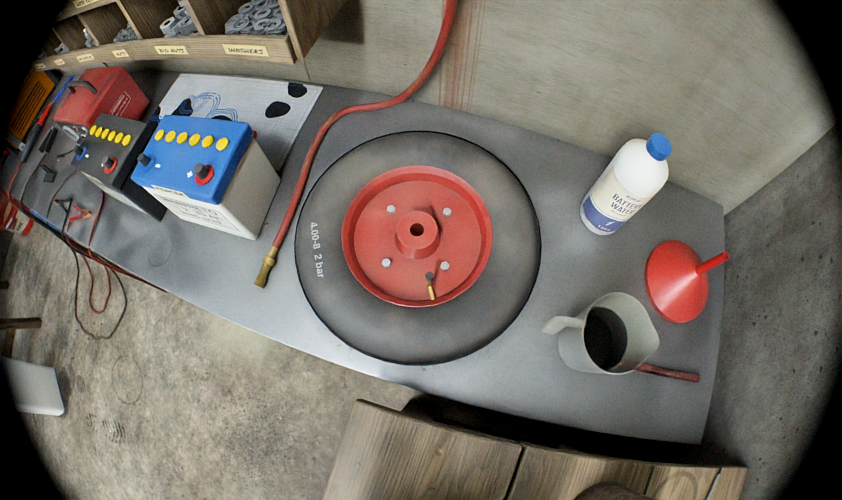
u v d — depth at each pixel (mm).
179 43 431
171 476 1163
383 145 625
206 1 388
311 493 1180
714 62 406
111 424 1212
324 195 597
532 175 709
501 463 429
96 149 538
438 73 673
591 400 580
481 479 423
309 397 1297
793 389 364
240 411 1272
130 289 1416
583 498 394
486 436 451
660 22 398
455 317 537
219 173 507
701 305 602
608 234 667
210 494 1153
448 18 488
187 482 1161
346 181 605
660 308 613
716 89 449
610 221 608
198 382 1301
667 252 628
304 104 766
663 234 672
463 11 519
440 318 538
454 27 556
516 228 578
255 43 417
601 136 682
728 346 598
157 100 800
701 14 347
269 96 777
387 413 451
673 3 358
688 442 542
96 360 1304
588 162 720
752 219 602
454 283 592
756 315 530
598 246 665
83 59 483
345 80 761
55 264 1454
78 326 1351
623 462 422
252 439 1240
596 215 623
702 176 650
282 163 720
